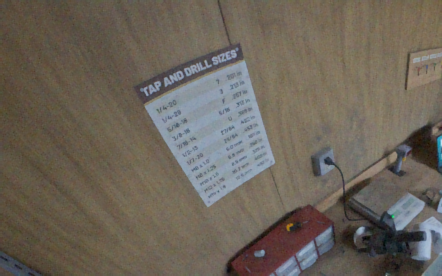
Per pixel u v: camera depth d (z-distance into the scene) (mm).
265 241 965
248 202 867
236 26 450
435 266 1394
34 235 346
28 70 201
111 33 277
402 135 1390
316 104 811
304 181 1030
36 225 342
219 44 455
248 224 933
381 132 1216
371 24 714
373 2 648
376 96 1007
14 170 260
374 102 1025
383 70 924
